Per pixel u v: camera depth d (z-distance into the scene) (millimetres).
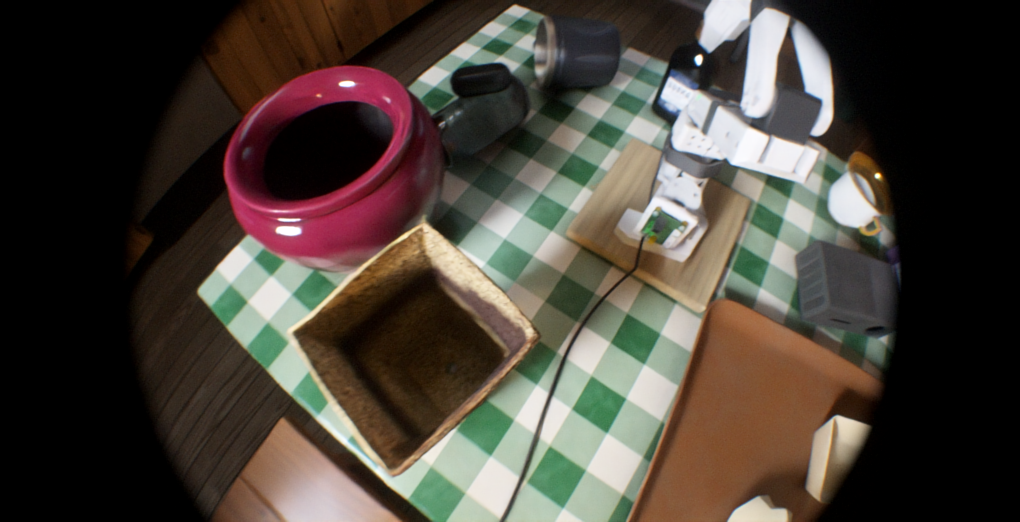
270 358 341
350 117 359
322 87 294
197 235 1259
